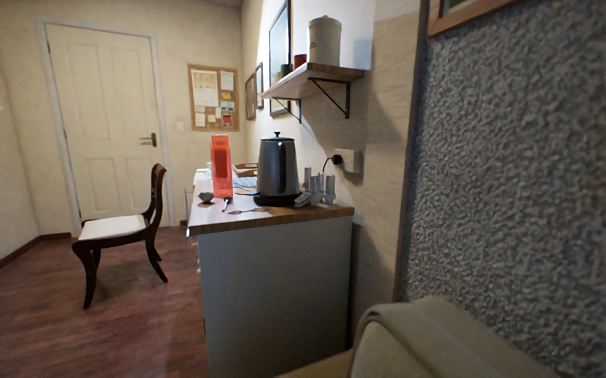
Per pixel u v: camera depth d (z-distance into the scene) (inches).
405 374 11.64
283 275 30.79
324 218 31.30
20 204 89.52
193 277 75.97
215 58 109.85
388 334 13.54
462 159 19.33
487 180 17.70
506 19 15.96
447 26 19.06
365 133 30.88
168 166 110.60
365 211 30.49
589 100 12.78
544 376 12.47
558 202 14.17
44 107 91.60
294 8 50.24
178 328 56.12
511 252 16.57
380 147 27.07
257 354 31.61
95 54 94.54
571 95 13.42
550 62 14.13
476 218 18.59
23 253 88.62
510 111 16.08
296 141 54.42
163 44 101.64
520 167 15.82
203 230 25.82
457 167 19.76
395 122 24.69
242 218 27.67
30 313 59.82
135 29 96.84
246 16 98.76
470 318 16.41
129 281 73.32
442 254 21.63
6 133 85.51
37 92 90.10
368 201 29.77
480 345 14.26
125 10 95.00
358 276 32.97
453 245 20.52
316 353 35.45
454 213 20.31
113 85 98.12
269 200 32.40
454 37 19.28
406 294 26.03
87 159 99.90
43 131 92.79
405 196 24.72
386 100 25.69
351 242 35.74
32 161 93.25
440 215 21.52
